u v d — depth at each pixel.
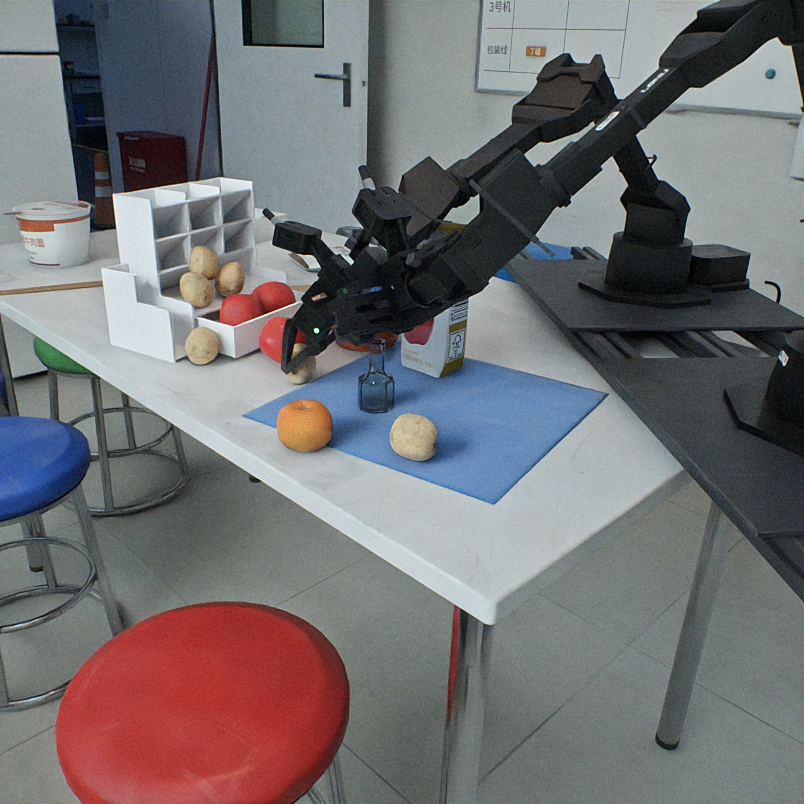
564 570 0.667
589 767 1.328
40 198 2.537
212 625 0.969
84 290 1.300
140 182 4.570
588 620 1.680
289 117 3.288
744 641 1.632
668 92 0.642
